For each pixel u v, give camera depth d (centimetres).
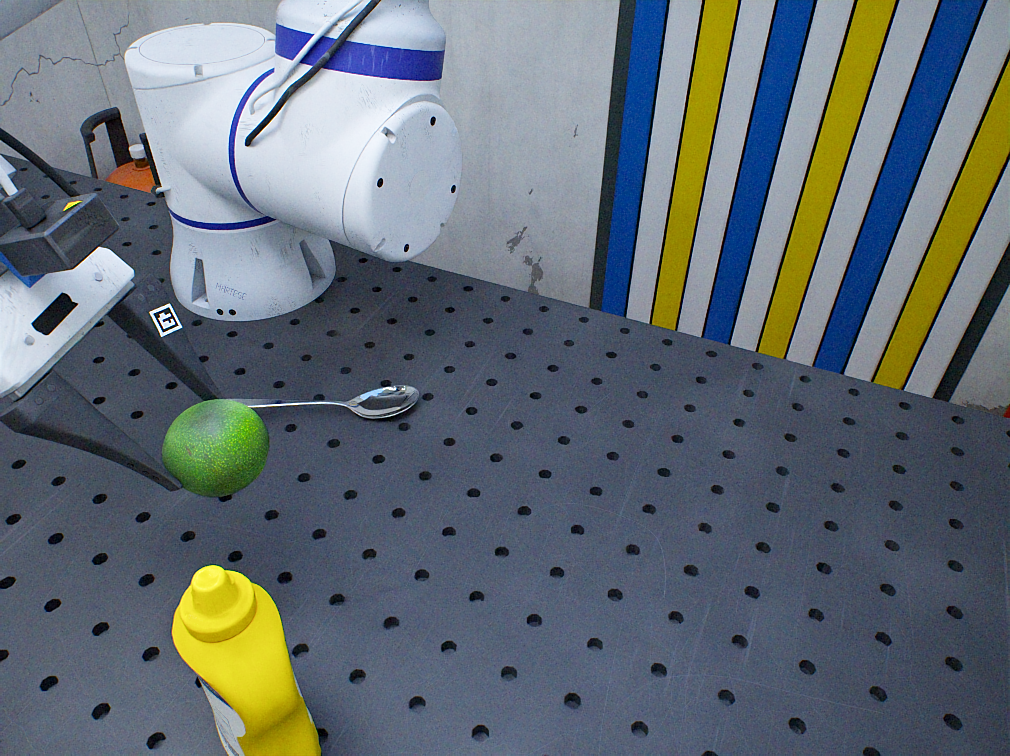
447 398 82.8
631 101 169.5
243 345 89.2
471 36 179.6
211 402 51.3
